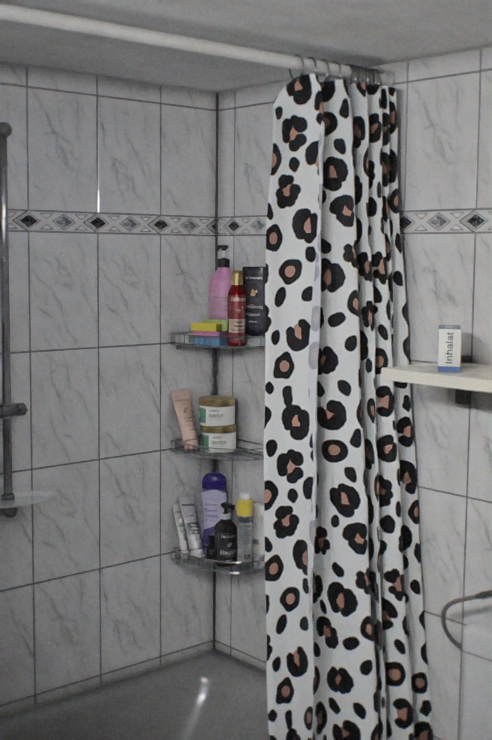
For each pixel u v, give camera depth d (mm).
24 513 2659
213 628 3121
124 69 2589
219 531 2893
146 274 2848
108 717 2804
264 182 2835
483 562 2370
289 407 2339
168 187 2872
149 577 2946
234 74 2649
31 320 2625
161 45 2036
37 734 2665
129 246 2803
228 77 2695
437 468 2452
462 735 2273
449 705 2470
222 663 3027
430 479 2470
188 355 2970
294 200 2304
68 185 2662
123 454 2849
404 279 2452
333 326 2357
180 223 2910
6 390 2517
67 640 2780
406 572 2504
